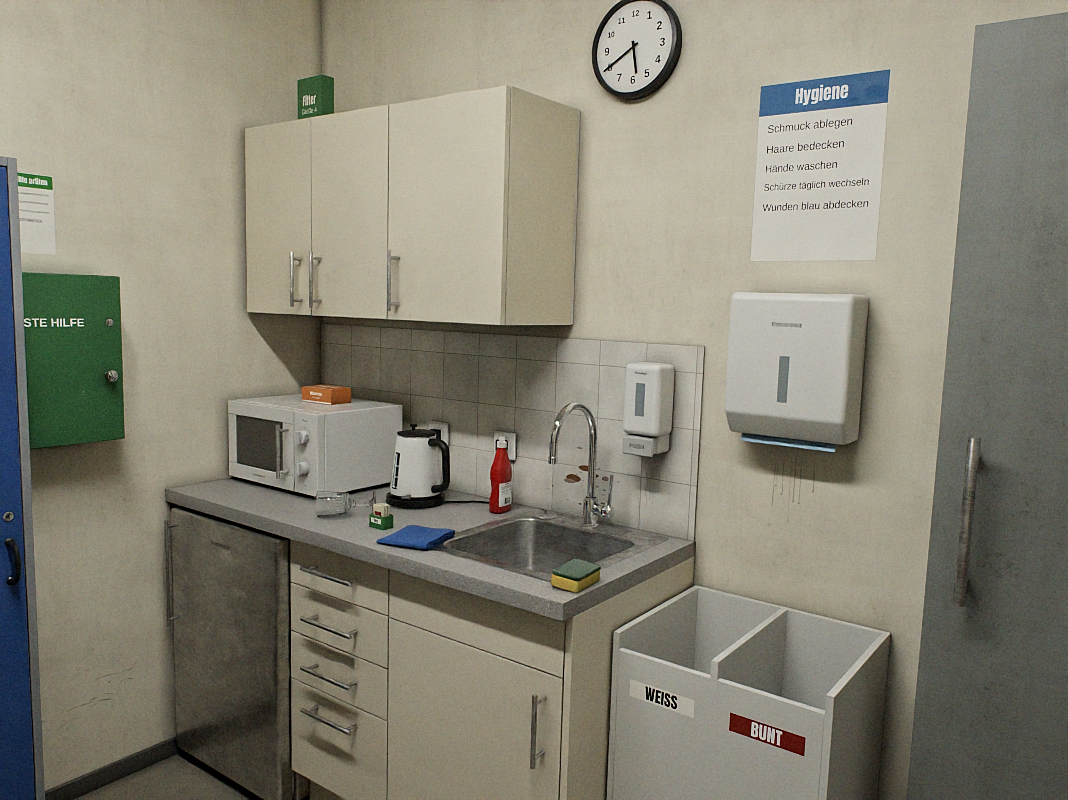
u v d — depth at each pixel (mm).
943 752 1720
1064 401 1549
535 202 2224
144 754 2682
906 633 1938
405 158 2313
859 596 1996
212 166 2683
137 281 2523
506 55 2491
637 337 2301
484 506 2550
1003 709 1650
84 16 2332
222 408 2795
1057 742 1602
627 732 1916
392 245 2371
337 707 2286
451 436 2737
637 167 2259
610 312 2346
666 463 2270
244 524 2411
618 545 2245
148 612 2654
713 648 2217
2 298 1828
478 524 2343
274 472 2660
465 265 2214
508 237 2148
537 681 1856
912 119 1844
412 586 2071
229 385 2808
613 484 2377
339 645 2260
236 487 2703
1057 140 1522
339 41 2915
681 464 2243
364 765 2237
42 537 2375
